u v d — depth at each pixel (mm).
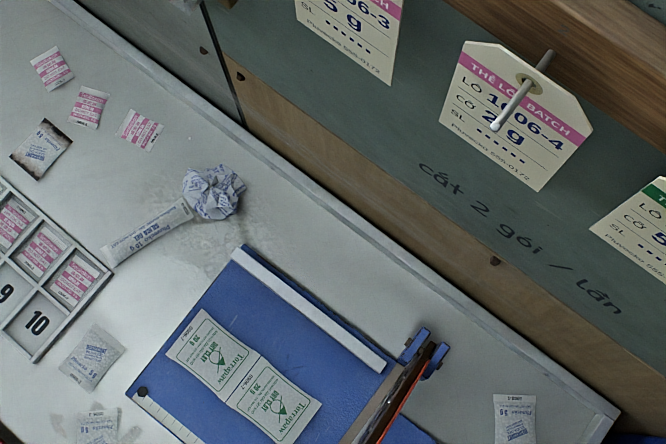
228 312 881
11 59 969
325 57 557
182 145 945
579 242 532
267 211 928
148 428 877
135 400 861
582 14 290
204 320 872
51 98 958
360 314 902
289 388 854
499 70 325
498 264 700
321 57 563
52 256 910
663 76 286
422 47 442
